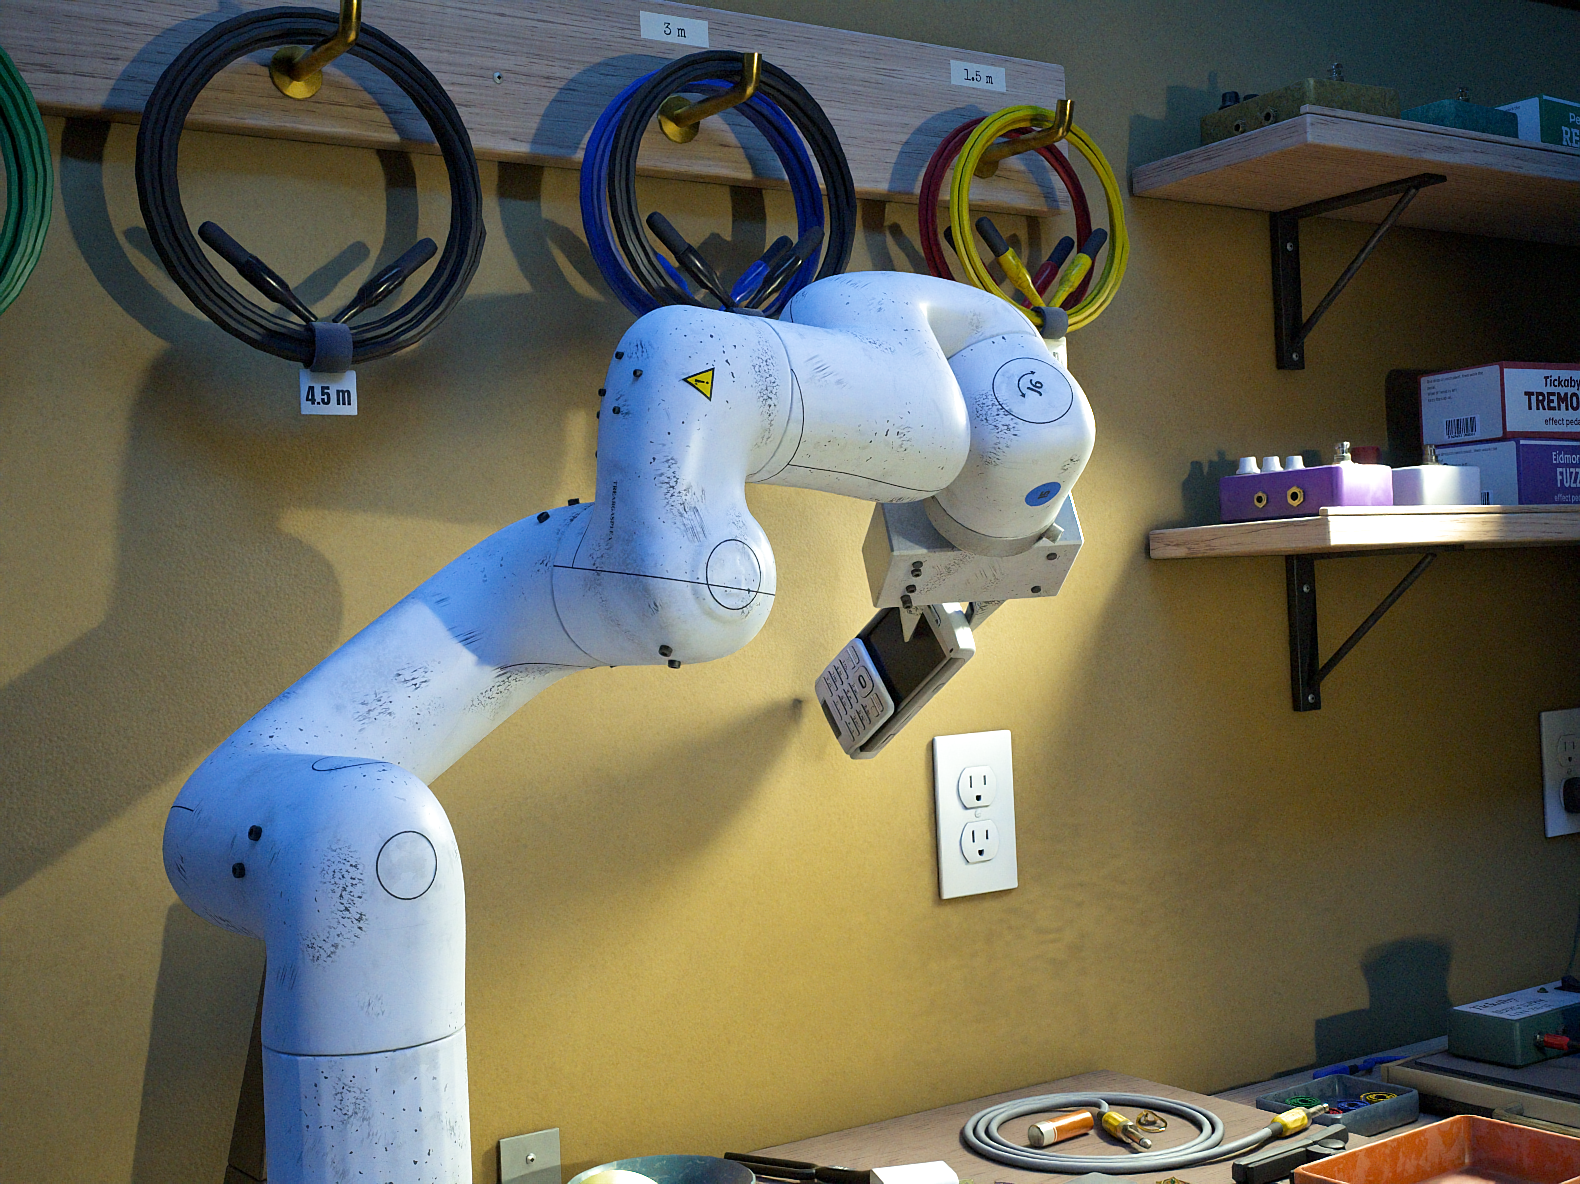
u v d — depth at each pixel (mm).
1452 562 1650
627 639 845
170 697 1034
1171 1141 1201
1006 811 1354
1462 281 1671
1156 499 1454
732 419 840
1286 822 1523
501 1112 1134
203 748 1043
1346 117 1319
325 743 842
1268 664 1517
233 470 1057
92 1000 1006
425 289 1067
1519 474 1486
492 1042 1133
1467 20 1686
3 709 986
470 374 1139
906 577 1085
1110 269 1314
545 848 1156
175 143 987
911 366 918
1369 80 1609
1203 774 1472
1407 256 1630
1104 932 1409
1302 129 1302
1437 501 1410
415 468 1117
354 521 1095
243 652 1057
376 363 1106
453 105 1076
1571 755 1726
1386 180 1427
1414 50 1644
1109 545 1425
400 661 875
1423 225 1615
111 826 1014
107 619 1016
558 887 1160
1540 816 1708
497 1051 1134
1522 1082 1325
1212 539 1385
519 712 1149
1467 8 1687
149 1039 1021
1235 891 1488
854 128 1274
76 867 1003
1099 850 1409
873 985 1290
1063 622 1397
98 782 1011
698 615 824
